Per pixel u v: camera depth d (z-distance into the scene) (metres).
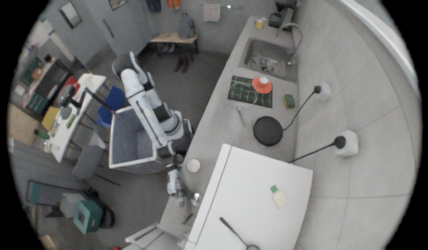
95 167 1.028
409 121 0.090
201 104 1.884
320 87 0.470
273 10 1.222
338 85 0.390
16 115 1.087
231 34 1.802
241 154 0.423
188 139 1.241
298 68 0.914
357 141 0.242
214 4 1.399
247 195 0.371
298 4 0.938
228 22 1.620
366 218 0.137
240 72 0.925
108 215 1.178
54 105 2.199
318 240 0.248
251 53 1.258
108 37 1.283
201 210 0.358
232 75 0.914
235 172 0.401
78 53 1.888
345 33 0.318
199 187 0.630
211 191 0.382
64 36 1.336
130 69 0.442
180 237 0.524
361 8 0.238
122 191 1.409
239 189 0.379
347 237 0.160
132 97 0.450
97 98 0.825
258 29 1.222
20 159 0.463
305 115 0.665
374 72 0.196
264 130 0.723
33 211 0.952
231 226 0.334
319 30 0.561
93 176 1.471
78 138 1.735
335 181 0.301
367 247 0.092
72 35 1.510
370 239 0.097
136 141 1.438
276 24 1.235
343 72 0.357
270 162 0.408
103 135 1.743
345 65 0.342
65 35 1.347
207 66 2.203
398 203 0.074
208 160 0.684
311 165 0.476
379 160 0.160
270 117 0.750
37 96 1.558
